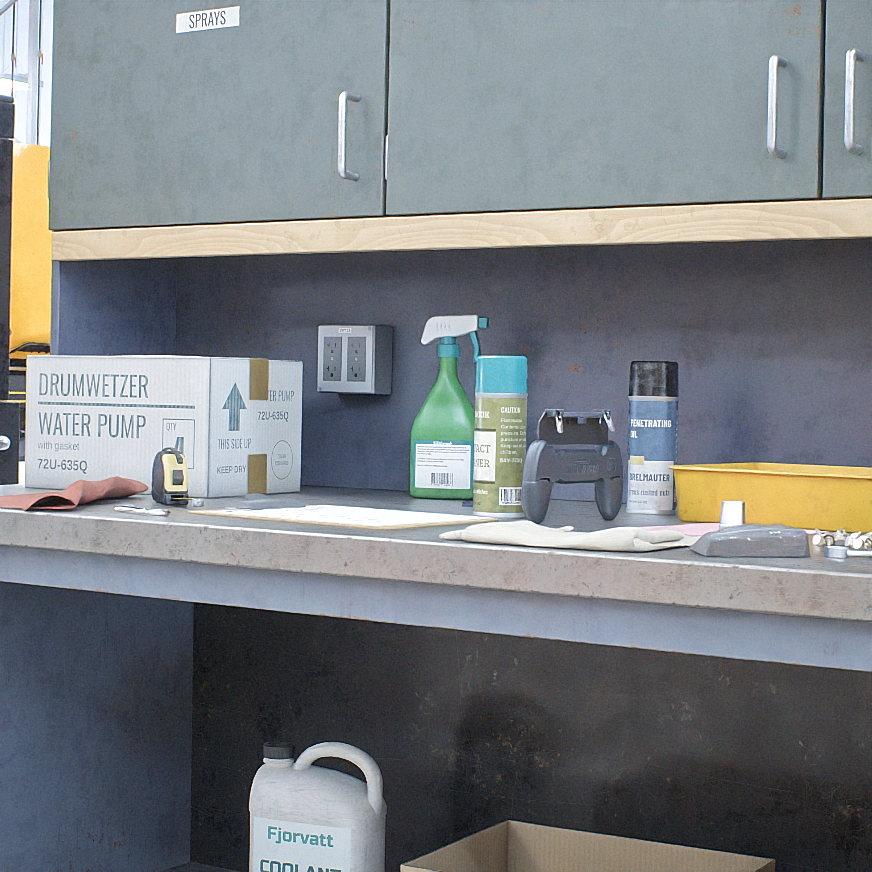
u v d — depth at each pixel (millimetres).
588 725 2654
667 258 2593
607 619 1829
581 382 2670
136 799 2959
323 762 2915
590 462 2242
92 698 2865
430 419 2644
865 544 1928
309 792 2536
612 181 2305
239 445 2616
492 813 2744
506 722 2730
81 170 2801
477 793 2758
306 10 2564
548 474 2190
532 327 2714
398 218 2480
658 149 2269
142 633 2961
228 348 3029
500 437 2285
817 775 2464
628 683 2618
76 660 2833
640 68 2282
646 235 2277
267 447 2679
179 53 2692
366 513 2257
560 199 2346
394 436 2850
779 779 2494
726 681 2536
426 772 2808
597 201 2317
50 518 2205
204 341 3057
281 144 2590
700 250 2565
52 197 2835
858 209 2127
